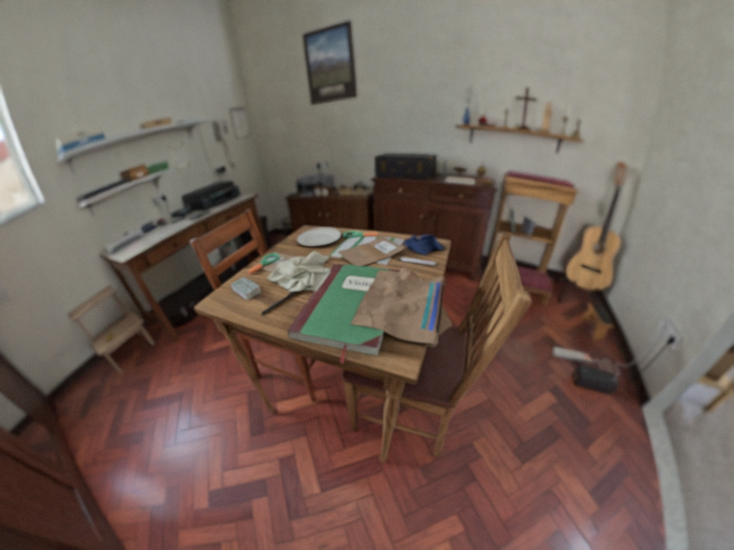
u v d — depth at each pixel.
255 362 1.357
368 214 2.114
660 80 0.641
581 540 0.562
